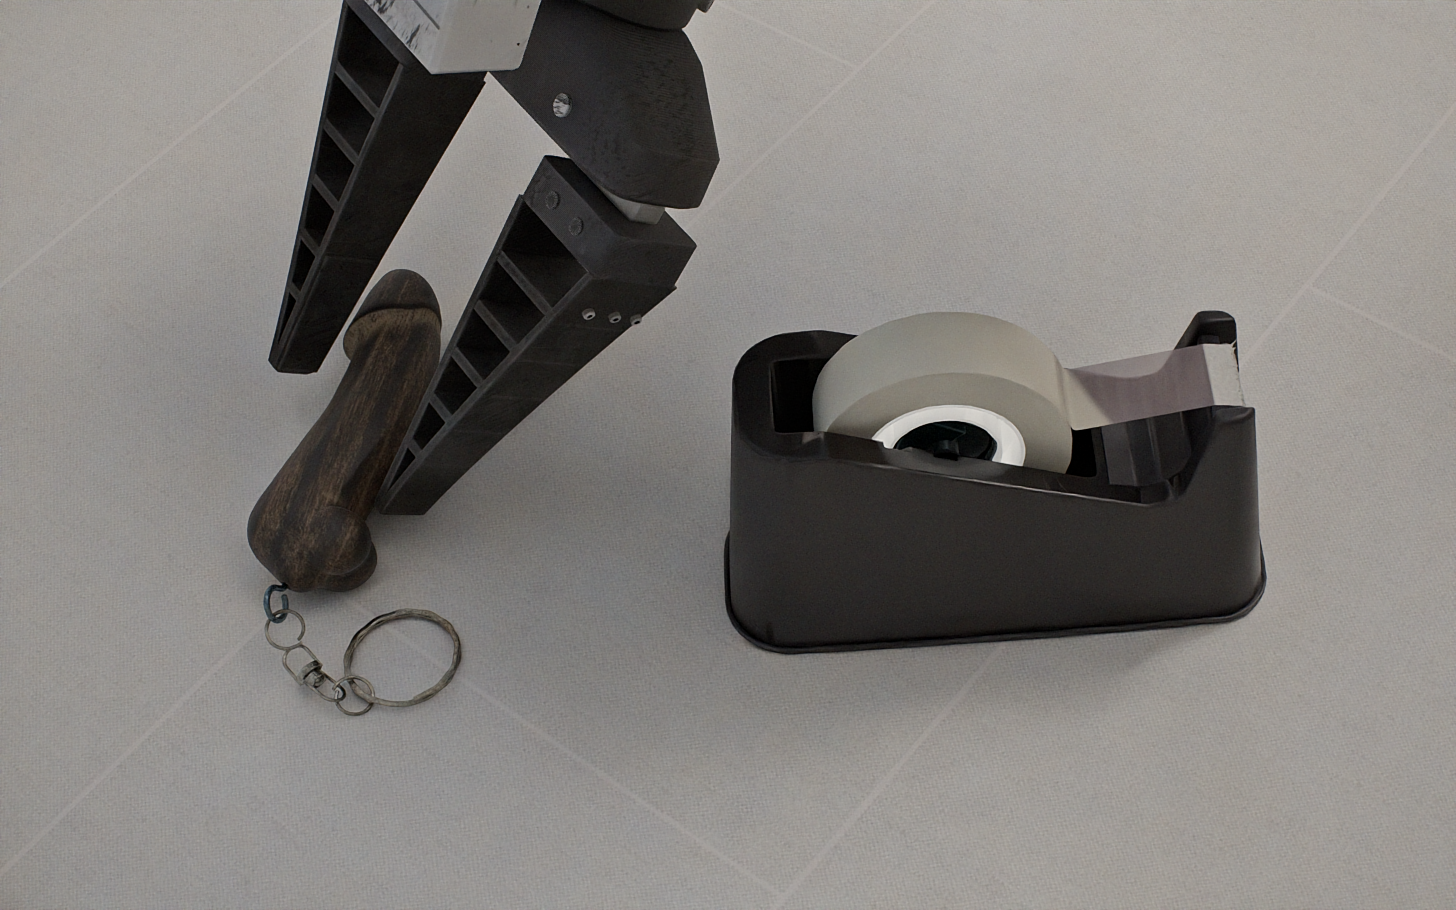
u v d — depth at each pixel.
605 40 0.562
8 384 0.684
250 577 0.632
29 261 0.716
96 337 0.693
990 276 0.680
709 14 0.762
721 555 0.625
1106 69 0.731
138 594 0.632
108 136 0.750
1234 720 0.580
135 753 0.599
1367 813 0.560
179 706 0.608
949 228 0.693
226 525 0.644
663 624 0.612
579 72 0.565
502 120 0.738
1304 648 0.592
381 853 0.576
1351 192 0.690
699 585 0.619
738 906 0.559
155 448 0.664
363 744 0.596
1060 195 0.698
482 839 0.576
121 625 0.626
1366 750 0.571
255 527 0.615
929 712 0.589
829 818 0.572
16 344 0.694
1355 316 0.660
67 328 0.697
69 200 0.732
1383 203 0.686
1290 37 0.735
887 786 0.577
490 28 0.521
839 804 0.574
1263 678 0.587
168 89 0.761
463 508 0.642
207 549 0.640
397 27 0.527
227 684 0.611
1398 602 0.598
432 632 0.616
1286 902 0.547
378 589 0.627
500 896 0.566
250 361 0.682
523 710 0.599
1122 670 0.592
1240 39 0.736
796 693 0.596
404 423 0.635
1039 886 0.556
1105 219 0.691
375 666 0.611
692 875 0.565
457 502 0.643
